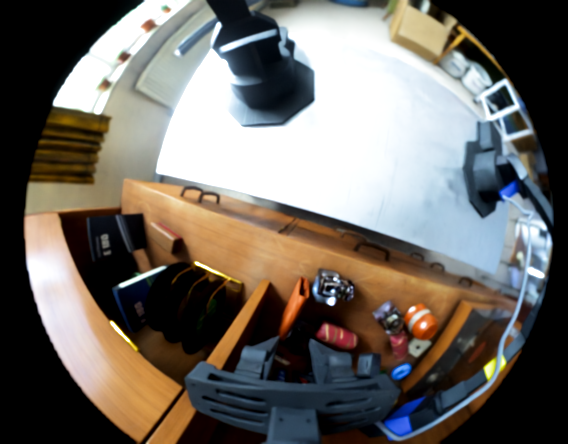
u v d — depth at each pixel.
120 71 0.301
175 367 0.286
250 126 0.292
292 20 0.860
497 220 0.224
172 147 0.318
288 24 0.876
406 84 0.236
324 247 0.362
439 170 0.251
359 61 0.244
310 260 0.330
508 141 0.594
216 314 0.323
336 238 0.581
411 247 0.988
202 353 0.386
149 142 0.901
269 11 0.852
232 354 0.151
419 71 0.220
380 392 0.060
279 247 0.335
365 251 0.488
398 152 0.262
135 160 0.838
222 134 0.300
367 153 0.271
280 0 0.697
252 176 0.301
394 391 0.059
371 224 0.283
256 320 0.309
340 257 0.323
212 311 0.297
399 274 0.310
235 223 0.342
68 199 0.346
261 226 0.377
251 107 0.277
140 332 0.324
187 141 0.311
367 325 0.329
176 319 0.236
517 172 0.084
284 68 0.195
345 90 0.261
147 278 0.283
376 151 0.269
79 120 0.206
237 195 1.100
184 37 0.518
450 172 0.246
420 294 0.306
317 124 0.277
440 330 0.303
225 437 0.136
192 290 0.284
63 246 0.095
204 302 0.254
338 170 0.282
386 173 0.270
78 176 0.344
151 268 0.392
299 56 0.261
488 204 0.222
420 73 0.221
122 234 0.298
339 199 0.286
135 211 0.383
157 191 0.368
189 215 0.355
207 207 0.394
